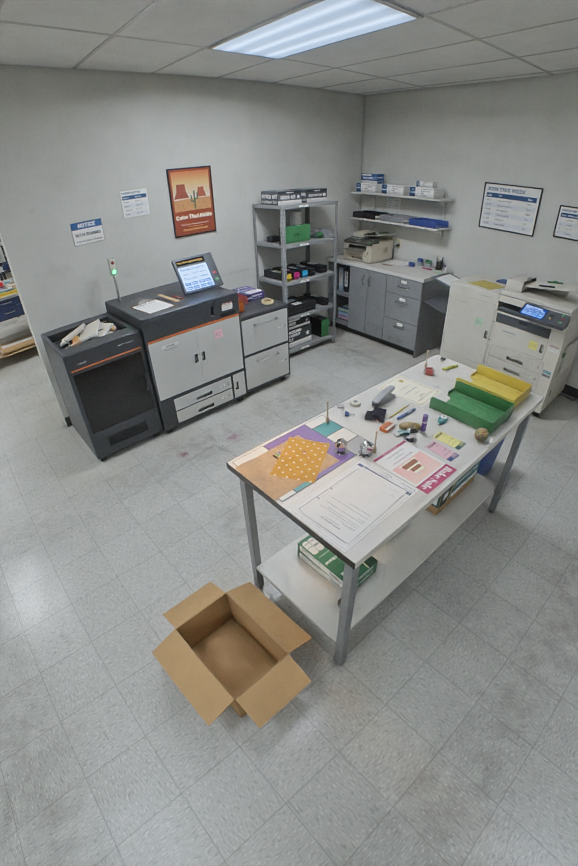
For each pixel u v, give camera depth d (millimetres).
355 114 4056
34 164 2515
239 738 1663
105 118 2654
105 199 2959
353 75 3068
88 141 2662
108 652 1982
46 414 3874
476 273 4125
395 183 4297
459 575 2314
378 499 1555
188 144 3151
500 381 2258
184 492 2939
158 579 2352
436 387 2227
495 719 1667
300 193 3738
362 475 1665
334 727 1694
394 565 2132
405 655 1952
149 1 1548
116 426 3131
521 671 1833
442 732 1645
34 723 1675
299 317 4397
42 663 1914
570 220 3192
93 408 3262
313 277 4255
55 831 1356
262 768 1563
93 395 3438
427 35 2061
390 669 1899
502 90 3079
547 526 2569
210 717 1560
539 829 1327
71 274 3076
